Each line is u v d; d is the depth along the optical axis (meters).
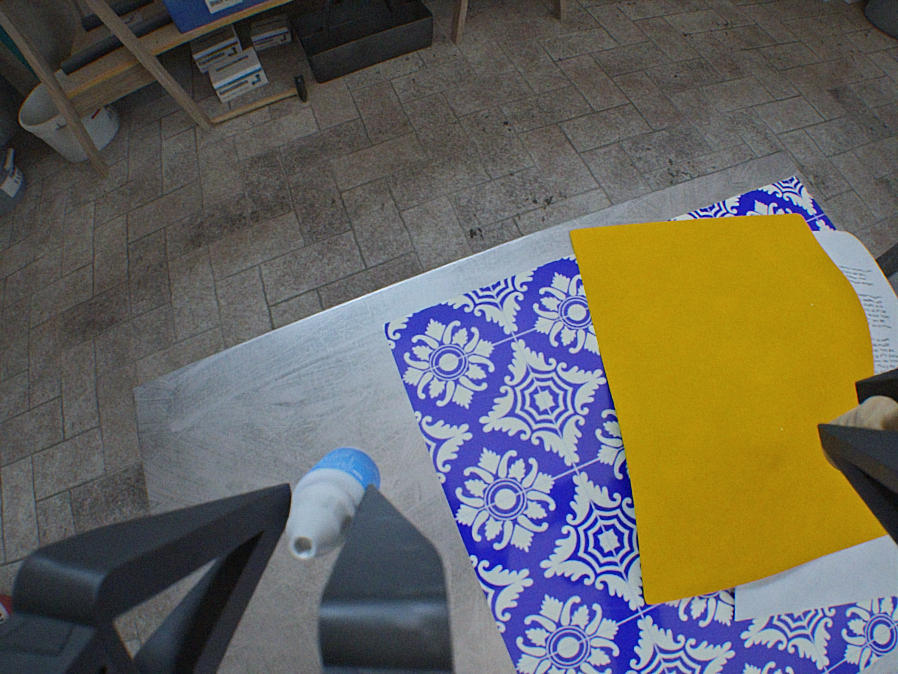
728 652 0.248
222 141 1.262
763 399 0.270
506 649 0.261
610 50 1.339
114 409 0.971
